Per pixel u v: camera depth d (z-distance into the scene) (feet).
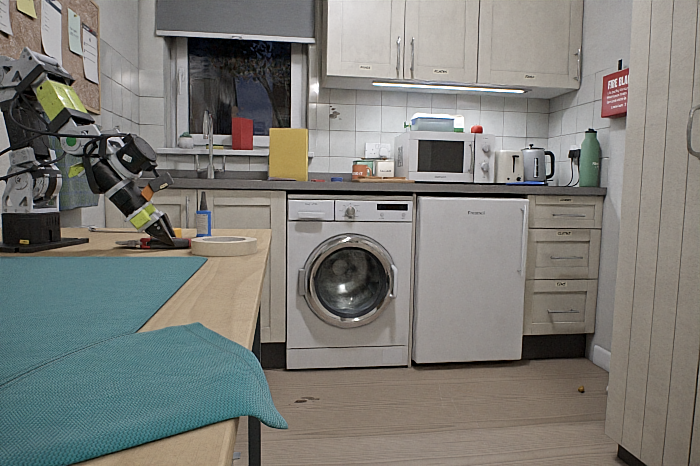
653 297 4.706
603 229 8.257
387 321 7.942
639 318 4.891
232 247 2.907
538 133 9.982
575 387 7.360
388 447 5.577
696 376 4.194
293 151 8.337
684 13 4.322
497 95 9.708
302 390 7.113
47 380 0.988
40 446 0.733
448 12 8.479
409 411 6.498
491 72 8.656
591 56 8.574
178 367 1.073
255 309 1.685
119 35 7.739
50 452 0.720
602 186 8.287
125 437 0.774
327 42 8.223
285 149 8.346
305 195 7.571
